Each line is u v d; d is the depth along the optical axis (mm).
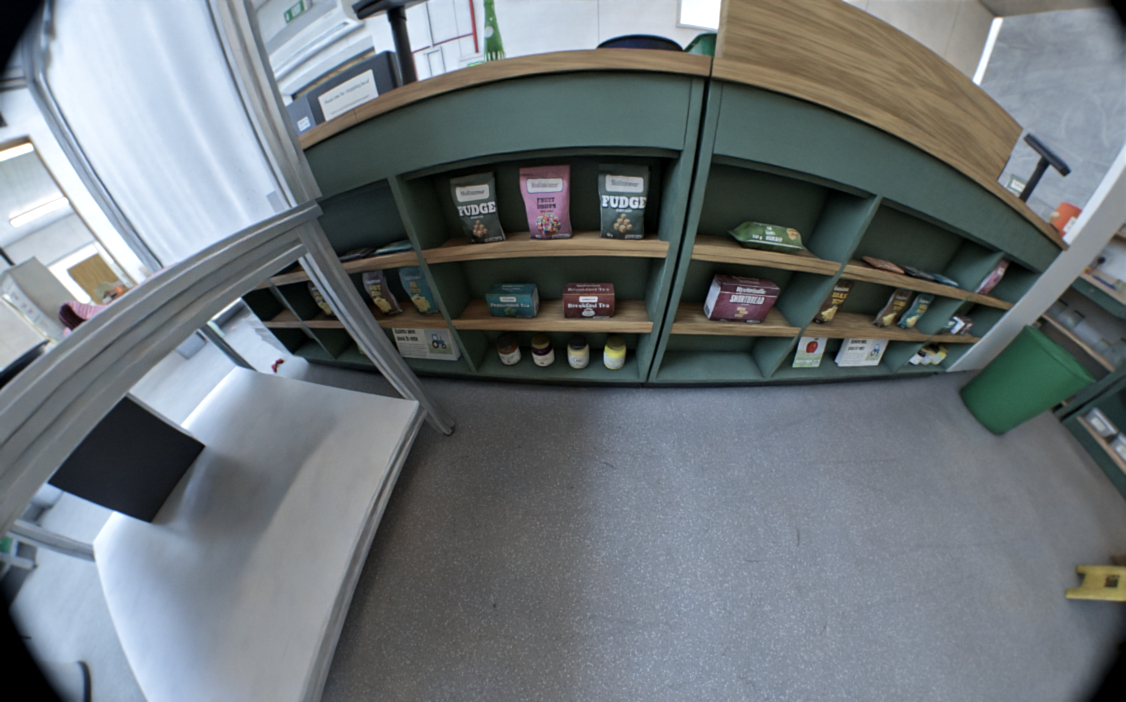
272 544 264
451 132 330
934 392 654
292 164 213
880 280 423
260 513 301
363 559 323
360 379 926
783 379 735
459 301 689
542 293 734
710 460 649
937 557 253
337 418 524
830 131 255
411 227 458
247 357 1058
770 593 360
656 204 525
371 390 881
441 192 526
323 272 309
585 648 331
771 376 738
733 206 499
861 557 348
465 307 727
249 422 476
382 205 542
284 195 225
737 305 591
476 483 628
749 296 567
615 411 806
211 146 167
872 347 685
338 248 633
